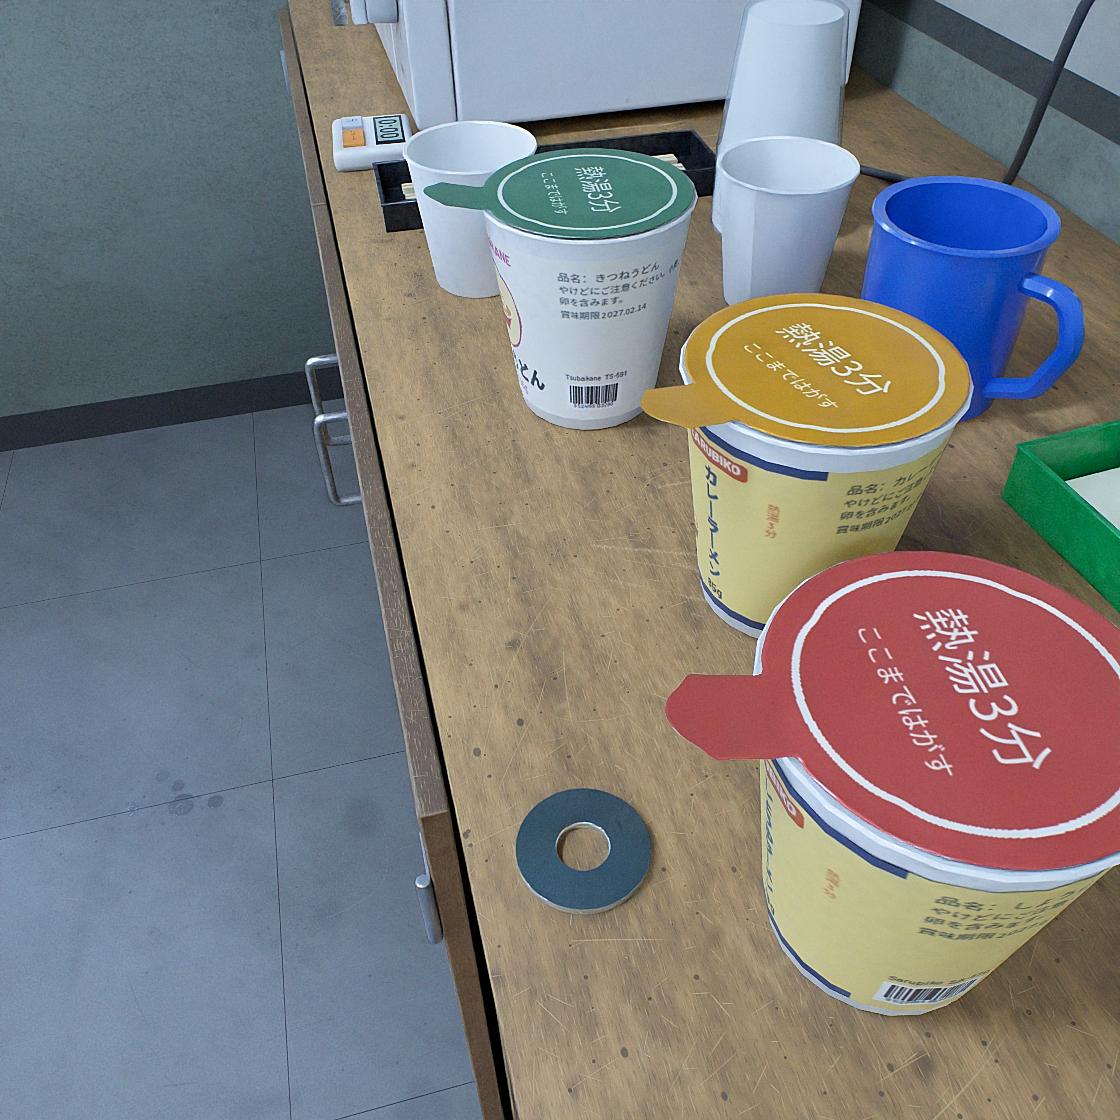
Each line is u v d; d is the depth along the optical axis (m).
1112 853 0.206
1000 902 0.217
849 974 0.273
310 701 1.458
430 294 0.604
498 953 0.305
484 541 0.442
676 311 0.584
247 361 1.920
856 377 0.336
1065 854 0.206
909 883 0.220
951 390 0.329
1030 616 0.255
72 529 1.746
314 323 1.902
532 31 0.727
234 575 1.654
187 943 1.194
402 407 0.518
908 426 0.315
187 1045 1.108
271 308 1.861
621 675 0.384
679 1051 0.284
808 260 0.543
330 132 0.798
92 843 1.294
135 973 1.169
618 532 0.444
